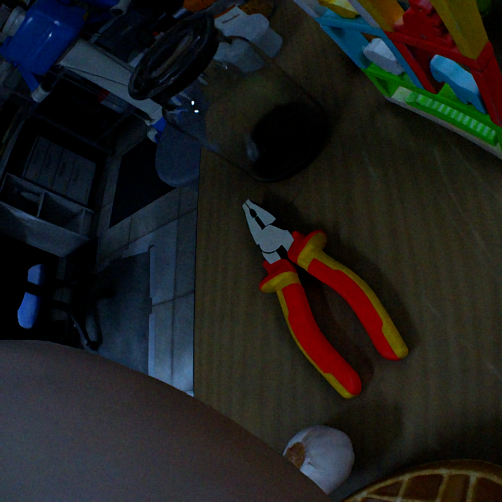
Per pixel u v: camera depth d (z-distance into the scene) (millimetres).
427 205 273
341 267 285
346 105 357
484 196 243
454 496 154
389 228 288
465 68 278
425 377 231
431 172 278
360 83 354
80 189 2783
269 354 319
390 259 279
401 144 304
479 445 183
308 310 298
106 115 2898
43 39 1275
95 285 2447
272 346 319
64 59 1460
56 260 3038
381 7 175
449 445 198
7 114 2902
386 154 310
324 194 339
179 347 1743
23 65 1360
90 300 2235
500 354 201
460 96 213
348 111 352
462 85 198
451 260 248
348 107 354
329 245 318
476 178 251
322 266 294
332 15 231
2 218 2379
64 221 2925
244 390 321
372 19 192
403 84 262
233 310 360
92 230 2756
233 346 346
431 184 275
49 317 2821
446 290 243
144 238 2233
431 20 147
